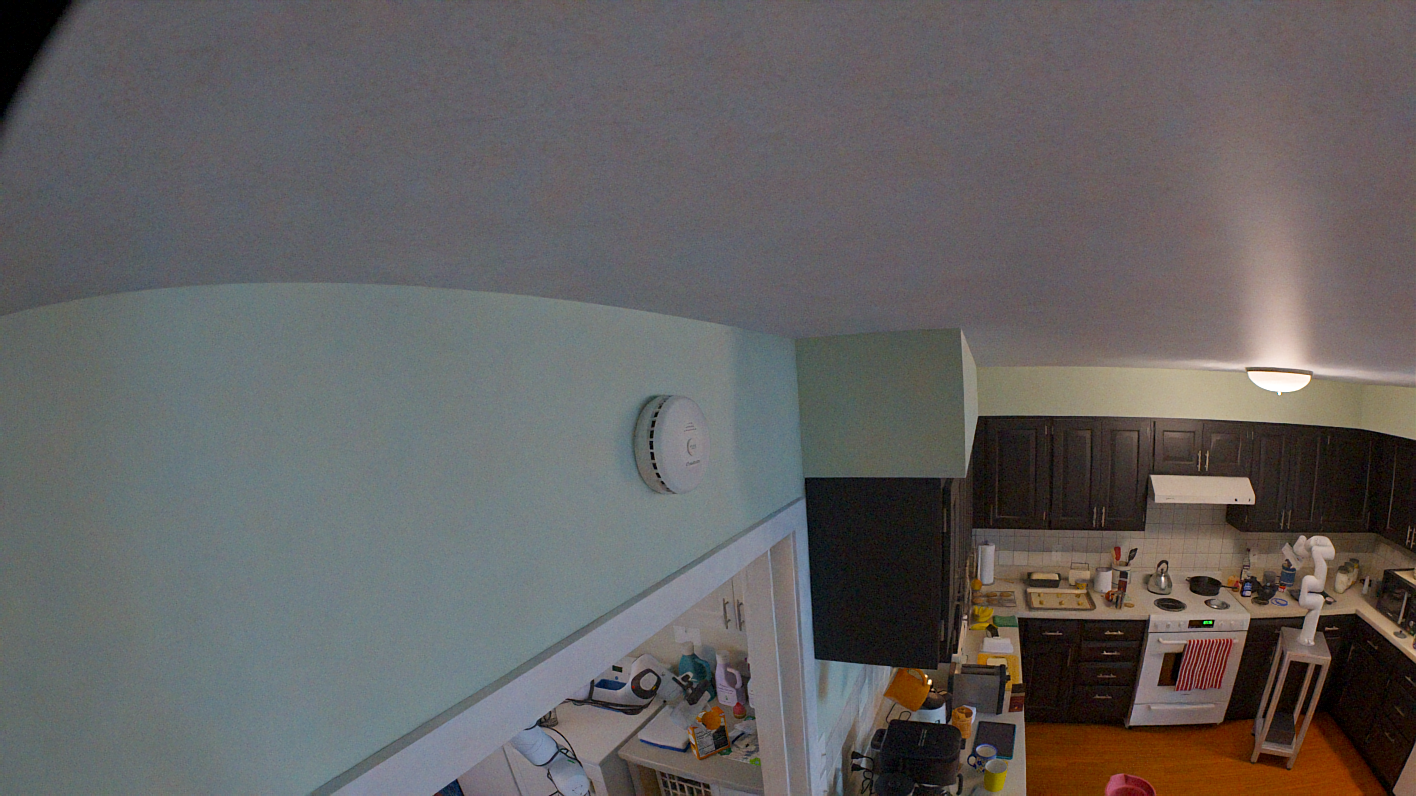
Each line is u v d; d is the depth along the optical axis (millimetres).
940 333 1035
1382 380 1507
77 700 82
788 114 184
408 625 344
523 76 127
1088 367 2950
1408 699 1510
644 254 382
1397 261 201
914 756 1486
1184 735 2834
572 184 228
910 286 586
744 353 912
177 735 151
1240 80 104
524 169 199
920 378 1071
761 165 237
